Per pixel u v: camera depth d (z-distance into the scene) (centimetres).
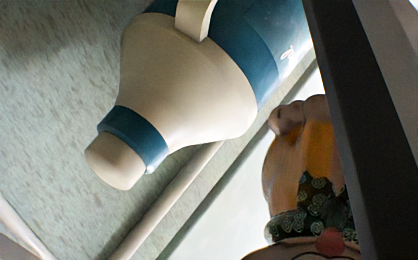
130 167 55.0
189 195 80.2
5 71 56.8
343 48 6.3
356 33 6.3
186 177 76.2
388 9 6.2
